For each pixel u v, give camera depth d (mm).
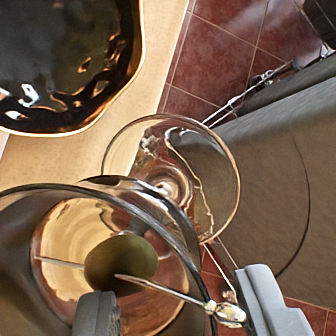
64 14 452
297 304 1629
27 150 440
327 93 814
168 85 1524
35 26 444
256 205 1060
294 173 894
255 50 1679
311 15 1614
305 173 869
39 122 401
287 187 934
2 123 380
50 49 445
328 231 896
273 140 895
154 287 149
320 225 905
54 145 451
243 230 1172
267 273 146
